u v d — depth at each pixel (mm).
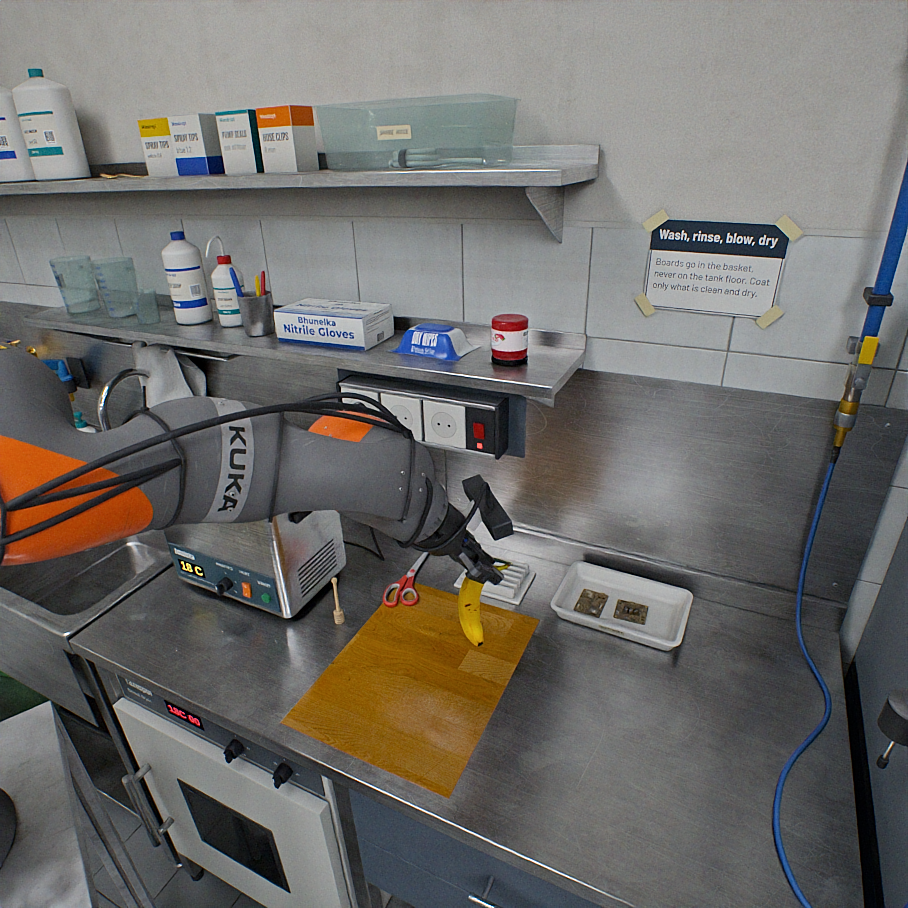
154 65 1301
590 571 1302
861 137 834
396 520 767
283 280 1399
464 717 1003
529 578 1310
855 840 797
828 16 793
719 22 849
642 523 1245
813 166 873
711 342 1044
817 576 1127
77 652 1194
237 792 1148
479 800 874
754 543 1155
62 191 1277
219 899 1565
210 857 1397
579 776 902
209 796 1223
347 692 1057
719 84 881
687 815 841
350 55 1105
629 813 848
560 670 1088
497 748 950
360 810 971
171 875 1622
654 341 1087
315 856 1117
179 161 1203
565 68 961
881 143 826
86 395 1945
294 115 1057
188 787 1249
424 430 1132
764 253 945
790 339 986
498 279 1167
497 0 961
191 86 1283
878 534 1054
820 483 1053
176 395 1658
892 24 767
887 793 844
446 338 1106
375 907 1171
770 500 1106
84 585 1785
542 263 1116
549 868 786
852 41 793
